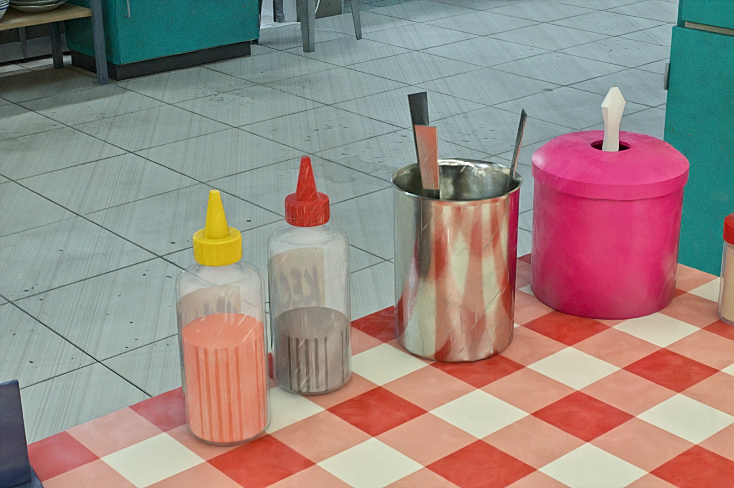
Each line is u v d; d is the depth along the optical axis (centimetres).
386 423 84.4
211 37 489.0
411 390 88.6
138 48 468.6
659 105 431.6
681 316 99.5
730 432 82.7
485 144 391.5
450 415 85.3
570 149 99.2
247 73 481.4
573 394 87.8
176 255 308.7
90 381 247.5
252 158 381.2
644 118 416.2
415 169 95.0
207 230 78.2
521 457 80.1
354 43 527.9
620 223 95.8
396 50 514.6
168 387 244.8
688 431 82.8
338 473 78.6
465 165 95.8
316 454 80.8
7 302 283.5
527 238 316.2
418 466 79.3
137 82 470.6
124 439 82.9
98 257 308.3
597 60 493.8
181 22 478.0
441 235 88.5
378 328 98.2
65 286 291.7
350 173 366.5
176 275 297.0
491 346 92.5
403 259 91.4
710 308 100.8
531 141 393.9
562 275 99.2
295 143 395.4
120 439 82.9
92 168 374.2
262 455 80.7
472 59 498.3
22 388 245.6
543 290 101.4
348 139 398.6
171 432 83.6
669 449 80.8
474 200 87.2
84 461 80.4
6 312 278.6
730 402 86.4
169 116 426.3
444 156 380.5
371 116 423.0
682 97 221.4
